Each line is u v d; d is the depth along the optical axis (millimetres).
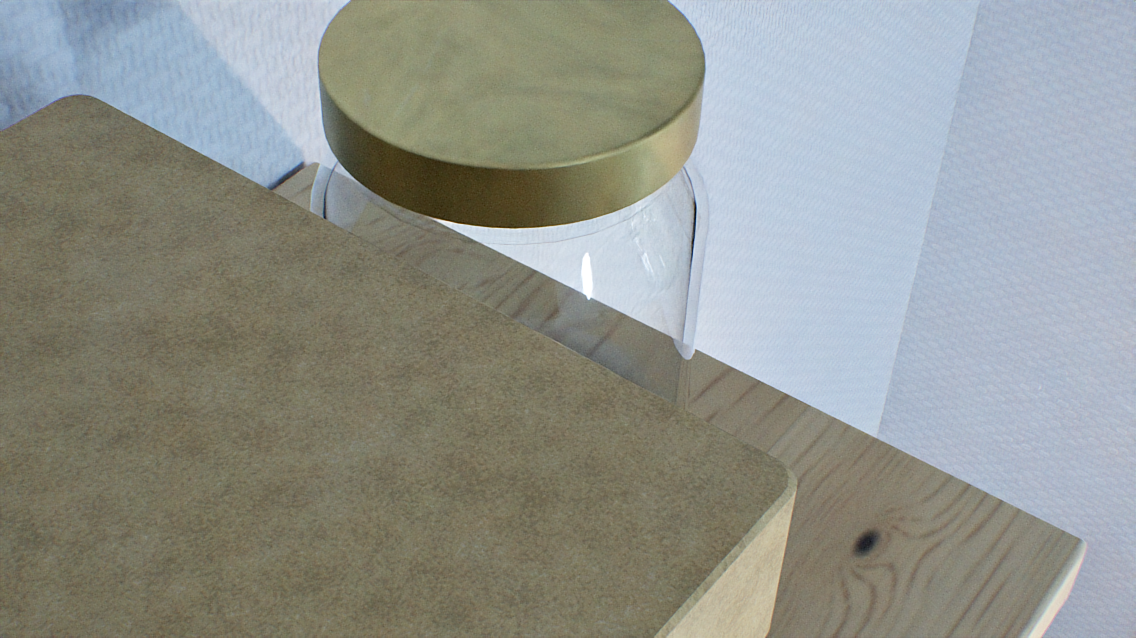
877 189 942
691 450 247
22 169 292
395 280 273
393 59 319
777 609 362
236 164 453
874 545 377
